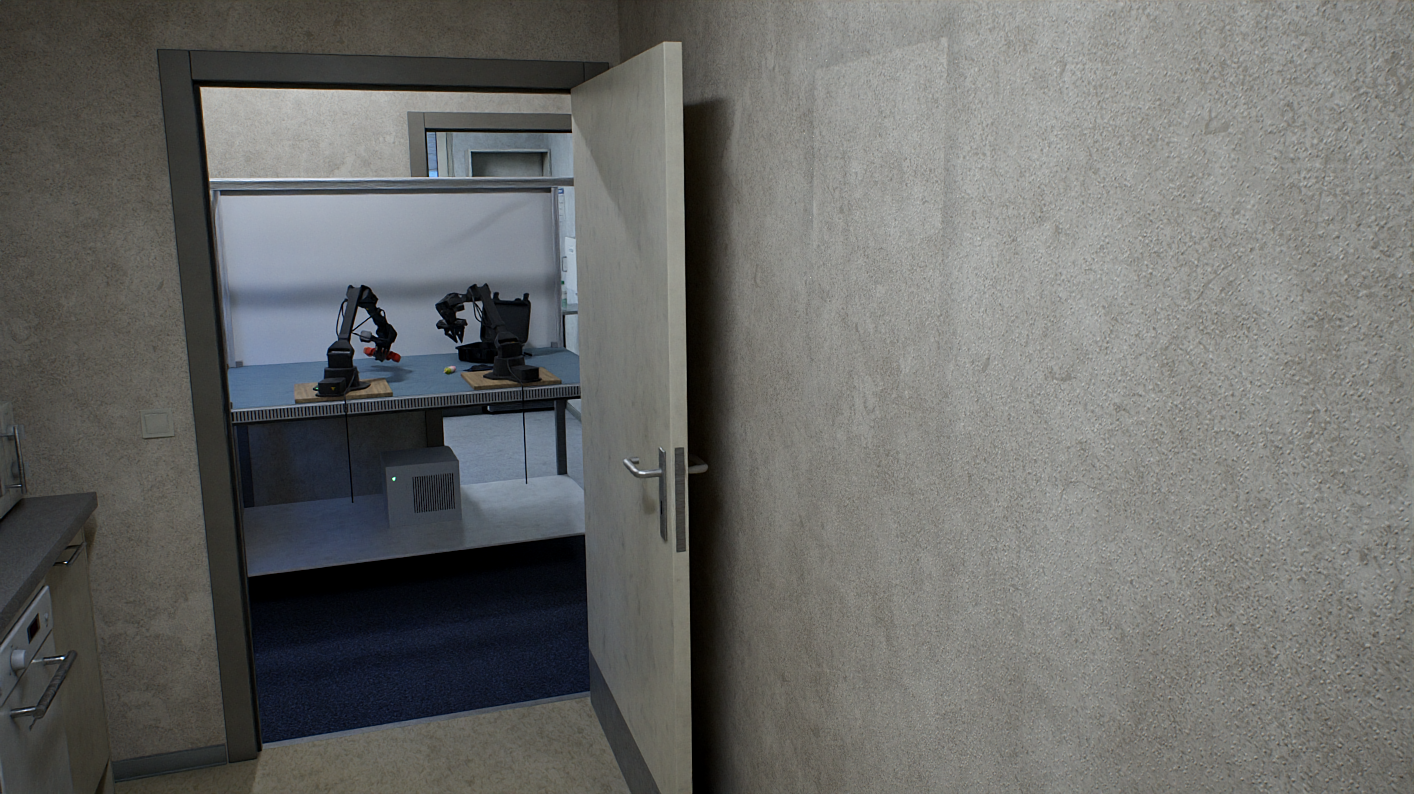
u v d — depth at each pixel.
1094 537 1.304
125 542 3.025
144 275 2.925
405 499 4.700
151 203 2.900
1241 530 1.086
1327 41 0.954
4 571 2.257
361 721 3.462
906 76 1.649
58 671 2.242
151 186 2.893
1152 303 1.183
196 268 2.953
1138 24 1.173
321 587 4.646
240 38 2.902
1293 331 1.010
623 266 2.673
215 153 4.852
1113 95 1.218
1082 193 1.281
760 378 2.320
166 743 3.155
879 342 1.793
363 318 5.121
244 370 4.839
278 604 4.458
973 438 1.542
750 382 2.380
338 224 5.010
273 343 4.995
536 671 3.811
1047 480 1.384
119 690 3.087
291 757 3.245
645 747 2.790
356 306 4.340
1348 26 0.934
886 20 1.696
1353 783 0.982
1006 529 1.479
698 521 2.814
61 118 2.799
